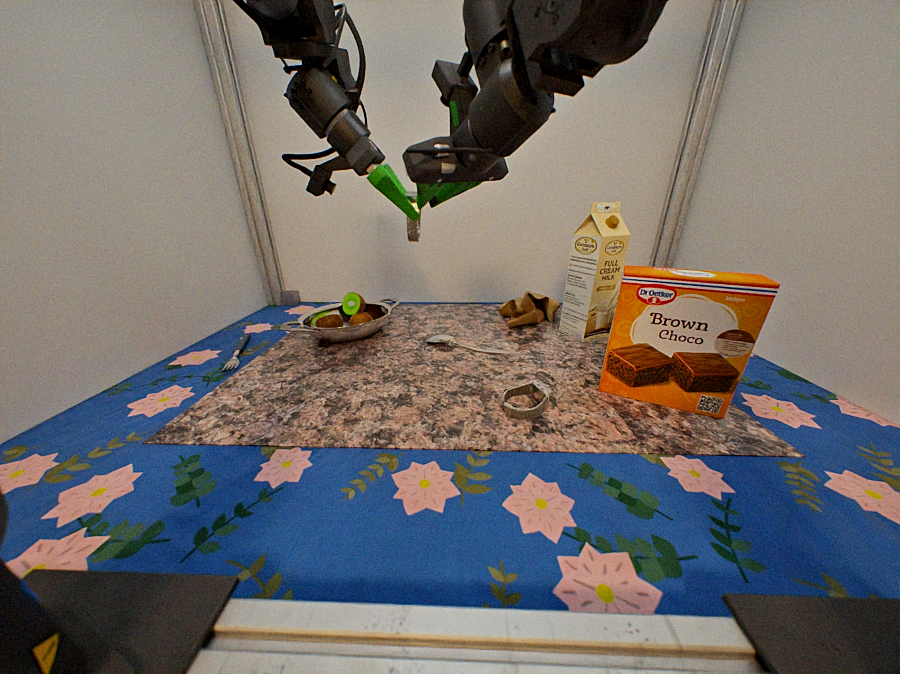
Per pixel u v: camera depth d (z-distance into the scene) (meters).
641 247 0.845
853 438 0.378
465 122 0.296
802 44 0.514
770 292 0.343
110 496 0.309
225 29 0.682
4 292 0.381
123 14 0.512
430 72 0.710
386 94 0.729
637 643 0.172
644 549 0.258
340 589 0.232
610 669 0.162
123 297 0.516
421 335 0.684
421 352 0.605
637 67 0.693
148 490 0.315
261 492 0.312
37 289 0.411
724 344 0.380
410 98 0.731
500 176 0.372
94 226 0.474
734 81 0.642
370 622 0.181
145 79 0.549
